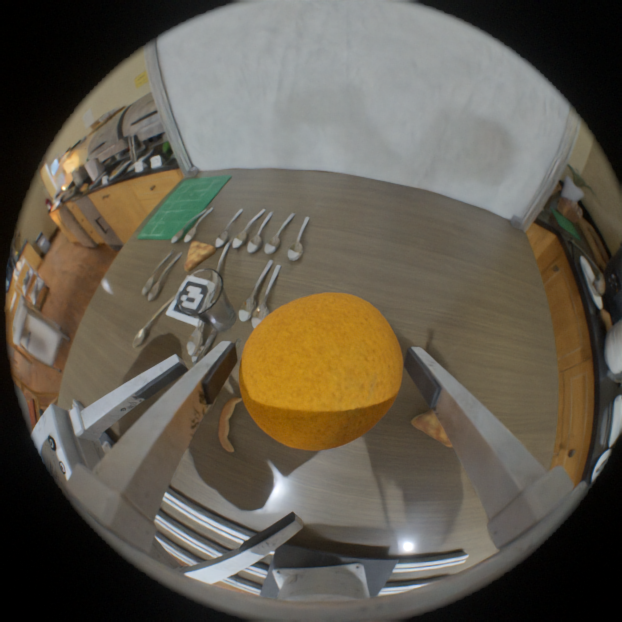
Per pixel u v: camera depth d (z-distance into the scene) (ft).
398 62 0.870
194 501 0.763
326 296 0.322
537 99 0.546
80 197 3.100
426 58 0.759
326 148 1.757
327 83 1.180
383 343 0.282
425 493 0.793
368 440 0.946
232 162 2.057
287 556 0.593
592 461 0.500
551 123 0.640
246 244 1.522
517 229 1.641
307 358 0.250
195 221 1.690
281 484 0.848
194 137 1.750
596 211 1.728
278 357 0.256
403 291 1.315
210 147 1.874
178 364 0.316
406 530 0.699
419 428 0.928
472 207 1.745
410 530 0.697
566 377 1.456
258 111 1.479
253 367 0.269
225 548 0.633
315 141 1.707
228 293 1.335
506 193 1.498
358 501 0.802
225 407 0.986
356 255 1.447
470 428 0.165
